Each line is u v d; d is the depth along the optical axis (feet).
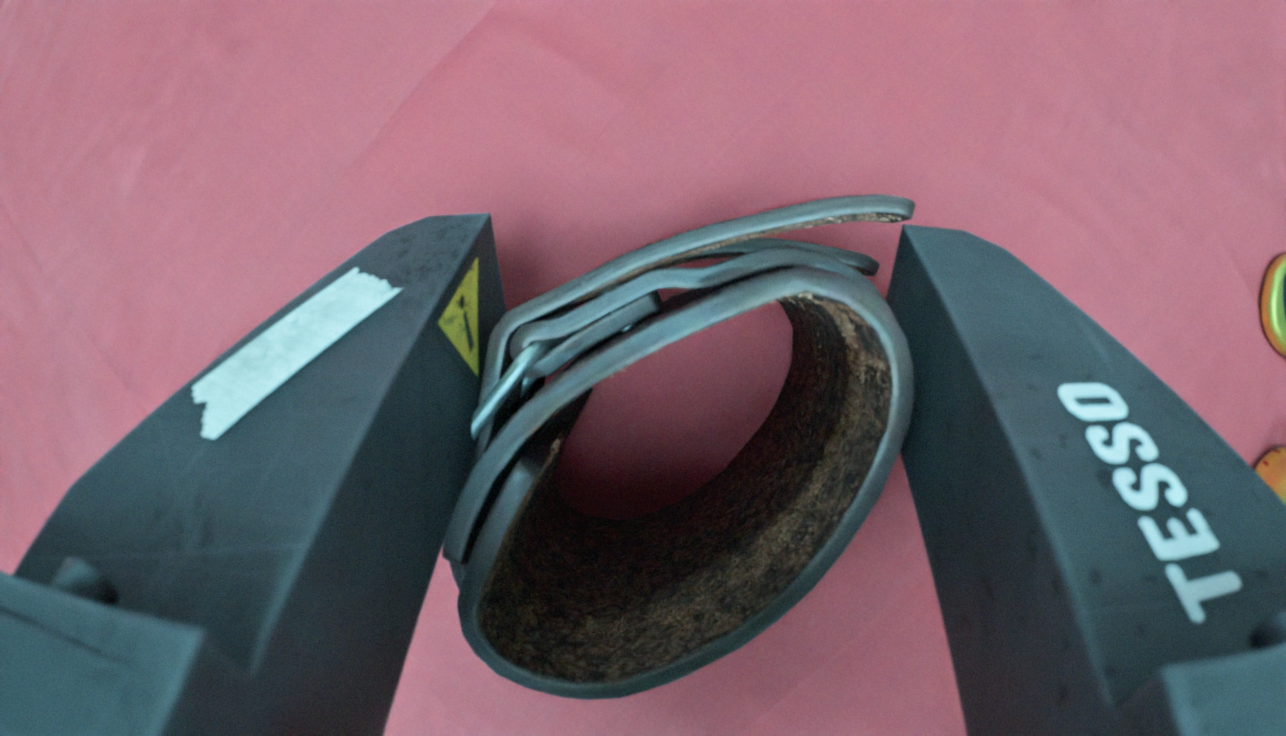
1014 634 0.167
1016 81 0.434
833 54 0.434
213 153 0.445
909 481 0.276
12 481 0.494
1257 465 0.474
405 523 0.217
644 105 0.441
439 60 0.436
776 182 0.449
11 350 0.472
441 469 0.253
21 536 0.504
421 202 0.453
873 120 0.441
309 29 0.431
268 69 0.435
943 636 0.504
